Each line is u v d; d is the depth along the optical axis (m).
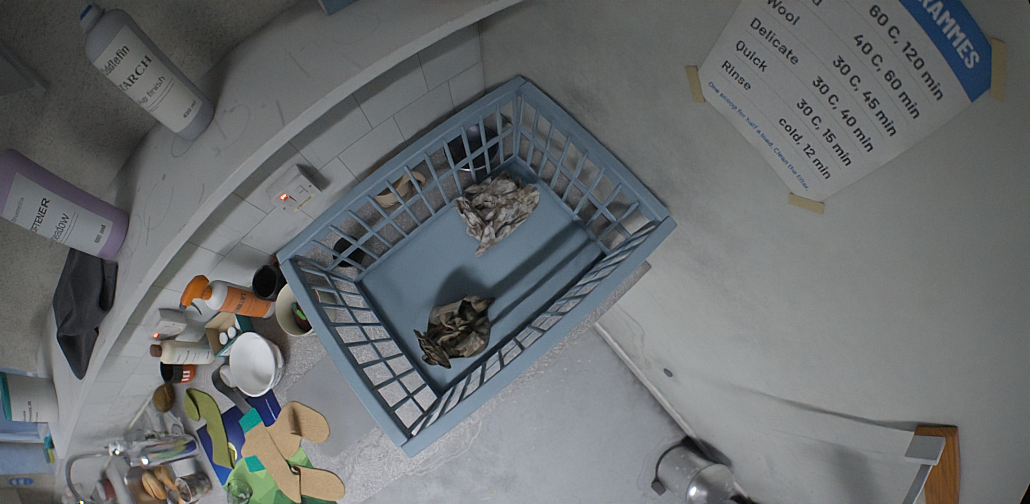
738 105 0.300
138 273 0.220
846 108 0.186
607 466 1.372
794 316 0.404
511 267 0.721
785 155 0.283
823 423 0.433
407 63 0.573
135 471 0.520
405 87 0.623
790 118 0.251
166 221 0.237
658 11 0.299
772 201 0.340
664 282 0.725
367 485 0.582
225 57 0.304
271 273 0.667
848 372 0.330
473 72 0.727
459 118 0.550
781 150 0.285
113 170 0.252
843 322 0.311
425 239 0.738
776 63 0.226
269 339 0.670
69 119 0.143
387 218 0.612
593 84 0.489
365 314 0.694
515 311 0.695
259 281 0.636
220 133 0.265
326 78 0.279
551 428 1.434
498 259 0.726
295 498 0.546
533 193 0.681
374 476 0.590
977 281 0.095
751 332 0.533
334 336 0.452
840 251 0.275
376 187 0.527
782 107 0.252
